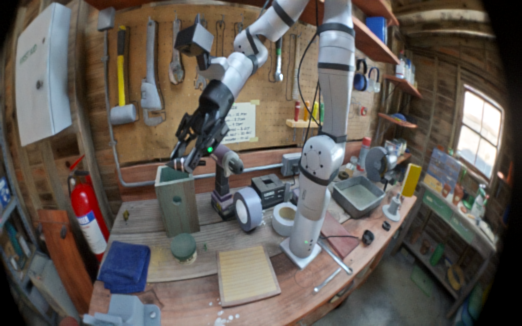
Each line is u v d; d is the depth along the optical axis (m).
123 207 0.582
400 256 1.214
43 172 0.402
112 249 0.369
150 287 0.337
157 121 0.529
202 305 0.332
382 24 0.648
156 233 0.510
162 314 0.284
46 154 0.368
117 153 0.542
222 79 0.327
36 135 0.216
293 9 0.306
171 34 0.489
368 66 0.899
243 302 0.341
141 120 0.550
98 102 0.524
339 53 0.278
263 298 0.355
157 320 0.257
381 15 0.672
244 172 0.781
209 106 0.330
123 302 0.223
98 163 0.604
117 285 0.291
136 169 0.601
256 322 0.308
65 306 0.330
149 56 0.449
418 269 0.937
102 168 0.623
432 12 0.442
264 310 0.335
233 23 0.557
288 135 0.827
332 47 0.282
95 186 0.559
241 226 0.590
